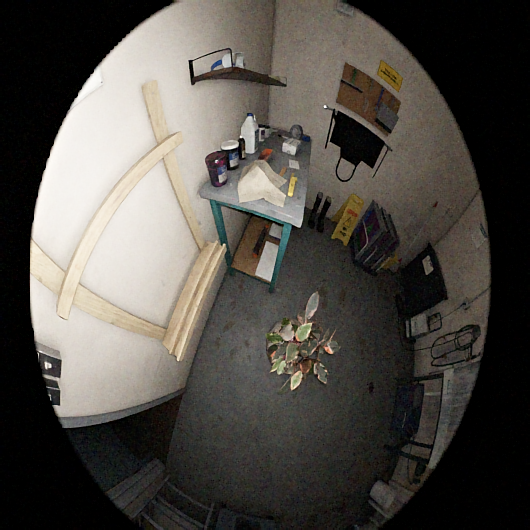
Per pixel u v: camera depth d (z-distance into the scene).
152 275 0.470
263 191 0.601
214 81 0.342
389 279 1.542
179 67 0.164
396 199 1.044
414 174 0.654
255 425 0.875
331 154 1.188
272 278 1.111
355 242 1.657
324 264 1.546
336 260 1.585
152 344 0.518
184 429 0.775
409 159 0.602
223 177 0.593
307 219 1.834
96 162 0.103
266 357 1.127
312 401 0.966
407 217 1.065
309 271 1.494
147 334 0.460
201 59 0.204
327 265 1.543
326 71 0.512
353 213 1.384
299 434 0.836
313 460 0.700
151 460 0.497
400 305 1.330
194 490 0.464
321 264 1.543
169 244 0.539
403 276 1.542
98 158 0.104
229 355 1.114
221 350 1.125
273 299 1.345
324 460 0.684
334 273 1.506
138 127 0.184
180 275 0.685
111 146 0.129
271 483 0.603
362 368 1.061
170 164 0.374
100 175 0.133
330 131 0.992
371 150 0.831
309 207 1.915
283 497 0.511
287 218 0.566
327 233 1.760
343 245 1.701
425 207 0.750
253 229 1.427
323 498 0.437
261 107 0.906
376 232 1.177
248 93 0.628
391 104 0.357
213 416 0.877
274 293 1.370
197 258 0.825
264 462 0.715
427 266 0.959
